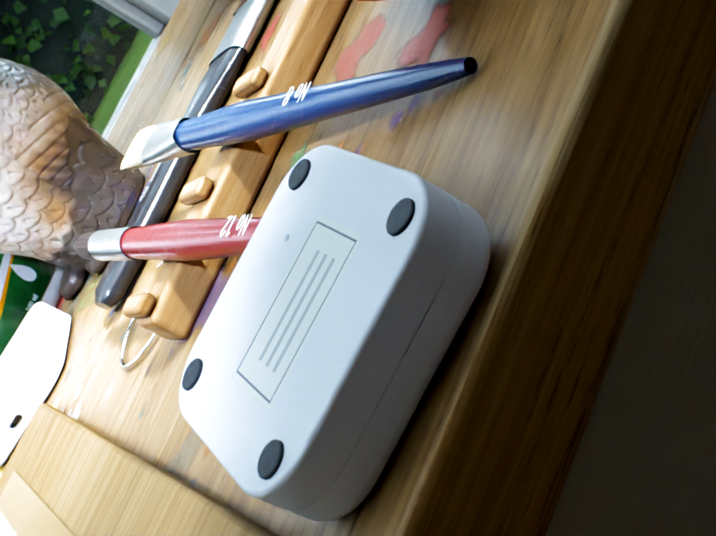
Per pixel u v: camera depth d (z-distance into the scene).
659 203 0.232
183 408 0.258
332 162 0.250
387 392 0.212
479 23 0.294
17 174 0.553
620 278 0.227
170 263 0.390
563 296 0.221
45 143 0.559
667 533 0.295
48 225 0.577
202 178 0.389
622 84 0.230
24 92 0.558
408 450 0.215
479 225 0.219
